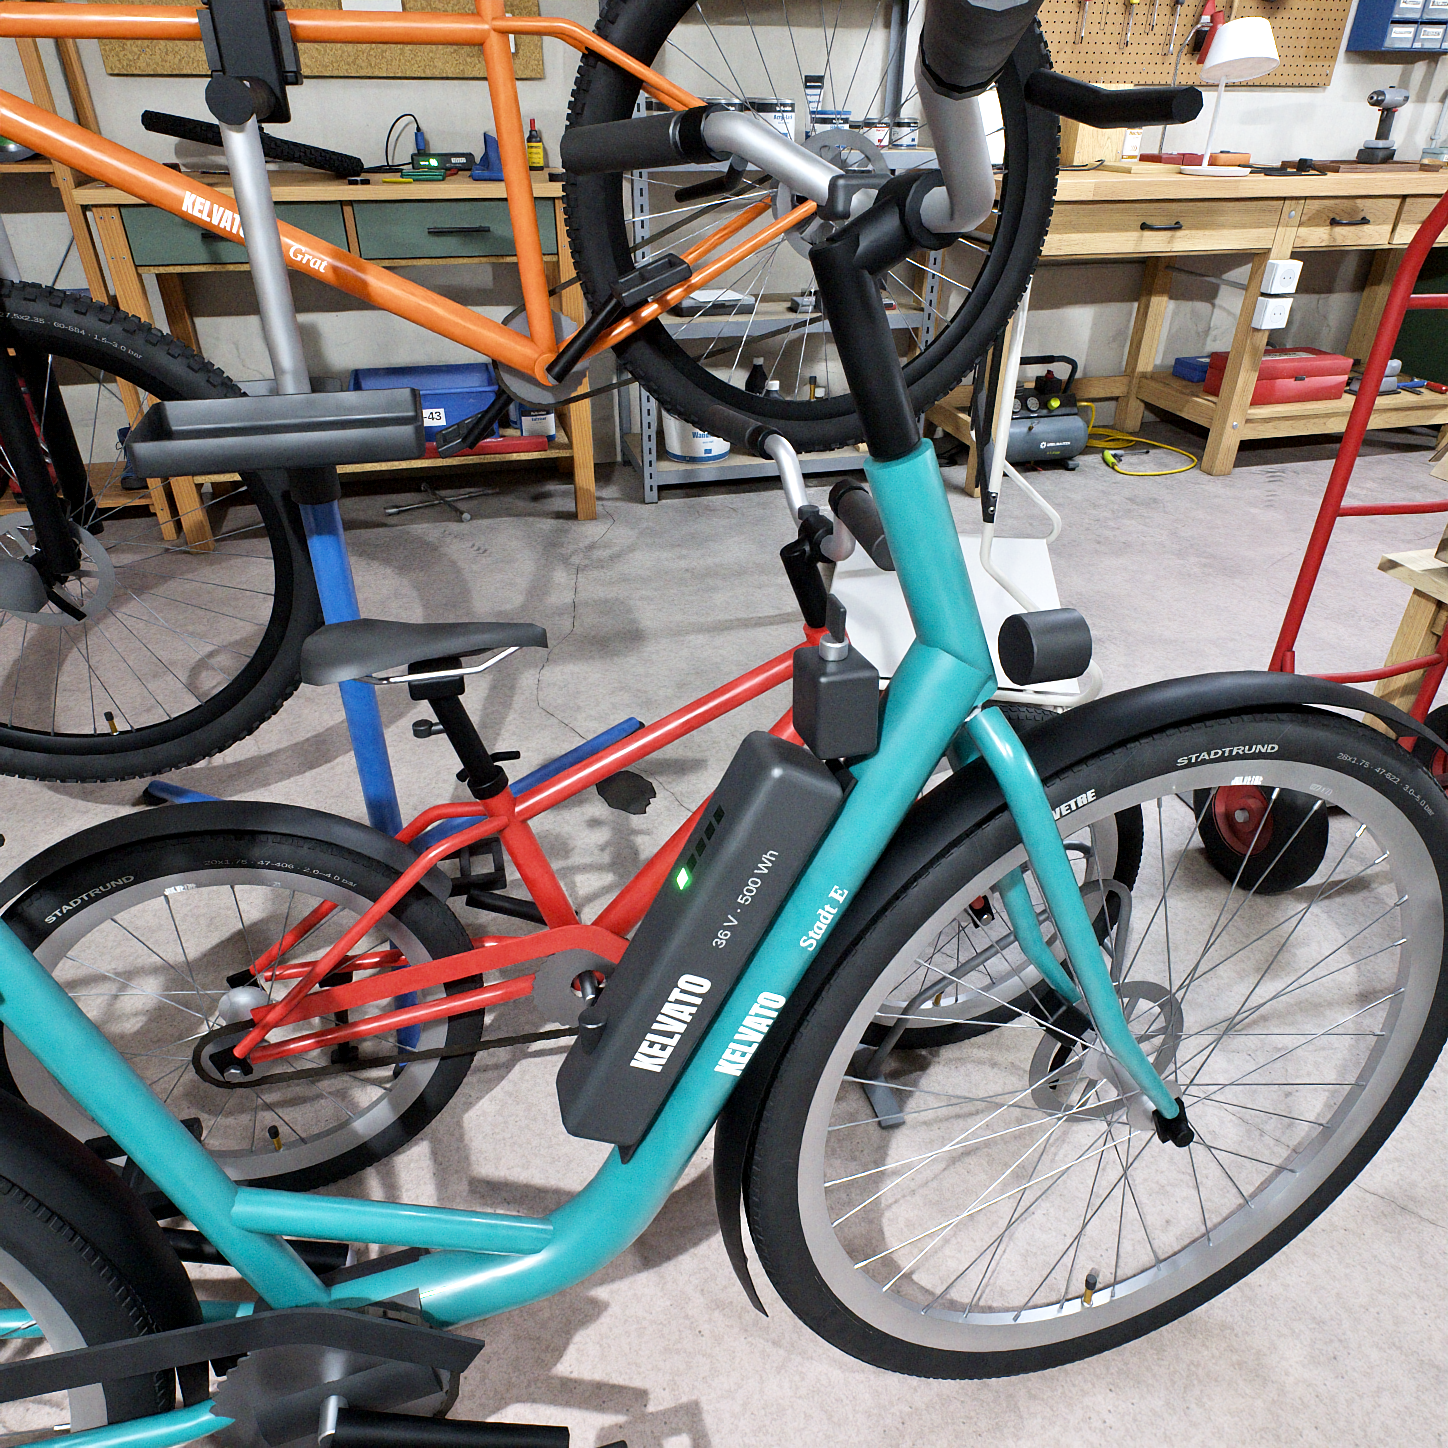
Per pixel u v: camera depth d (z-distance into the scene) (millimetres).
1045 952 883
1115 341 3772
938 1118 1290
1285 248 3071
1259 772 783
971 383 3707
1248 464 3540
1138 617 2512
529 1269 777
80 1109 1078
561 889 1114
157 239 2414
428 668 966
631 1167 764
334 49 2709
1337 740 782
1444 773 1716
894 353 569
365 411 1100
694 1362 1041
